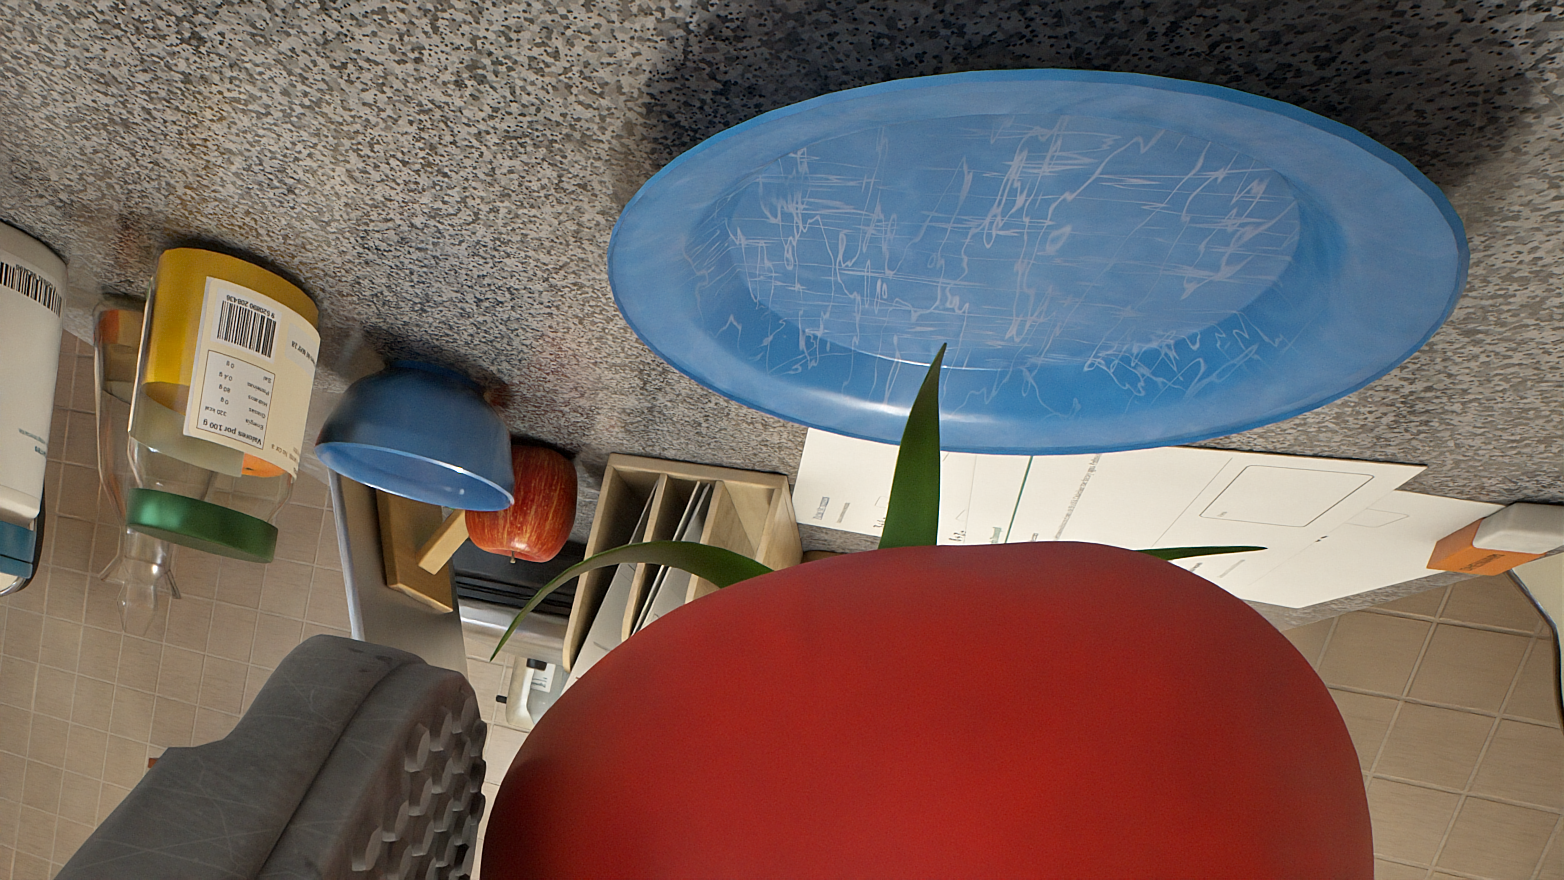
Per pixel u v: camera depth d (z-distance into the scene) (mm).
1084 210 230
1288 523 413
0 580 1407
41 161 343
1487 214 208
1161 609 52
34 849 1954
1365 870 53
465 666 812
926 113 189
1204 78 189
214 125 291
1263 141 175
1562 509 337
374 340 450
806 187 246
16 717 1929
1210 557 483
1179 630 51
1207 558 486
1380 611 1177
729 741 56
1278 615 566
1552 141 185
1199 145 200
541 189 285
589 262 324
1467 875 1180
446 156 279
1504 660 1142
